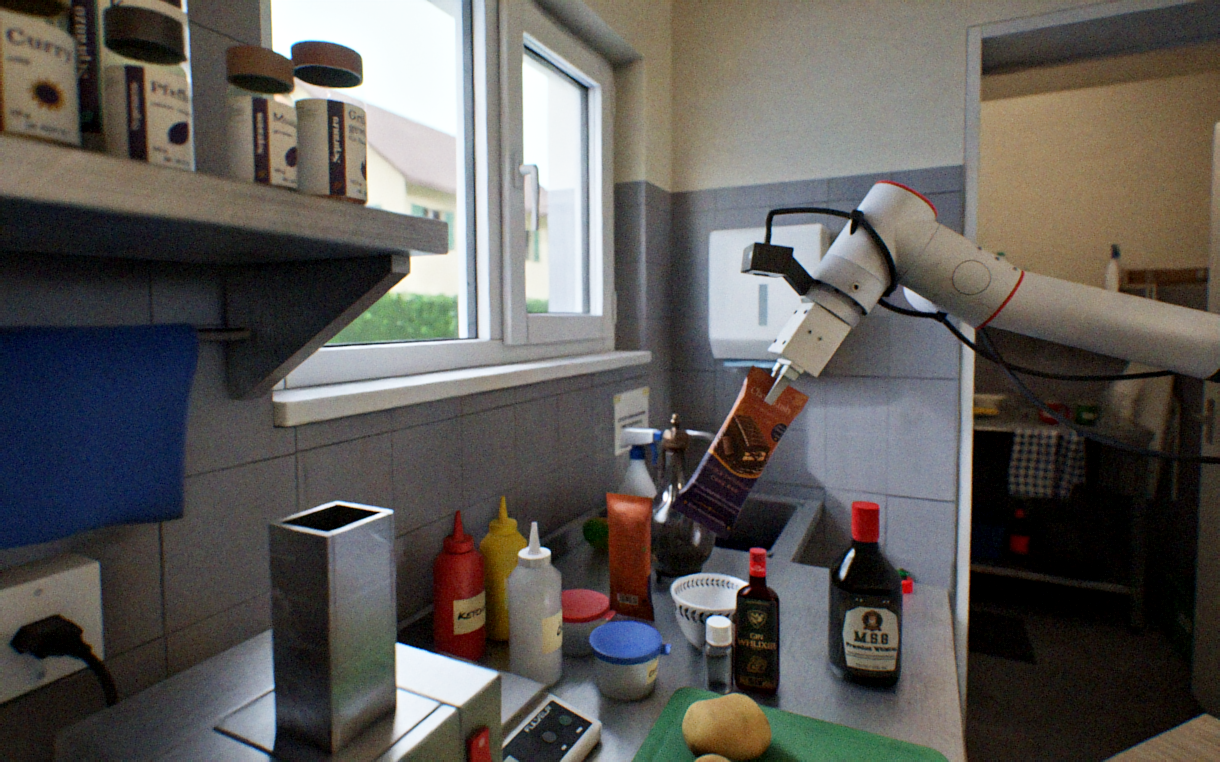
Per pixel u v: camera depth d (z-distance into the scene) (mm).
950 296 706
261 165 449
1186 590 2684
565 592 961
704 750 644
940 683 822
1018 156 3322
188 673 496
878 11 1602
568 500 1349
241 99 445
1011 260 3358
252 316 644
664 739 697
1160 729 2109
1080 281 3231
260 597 718
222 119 669
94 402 506
